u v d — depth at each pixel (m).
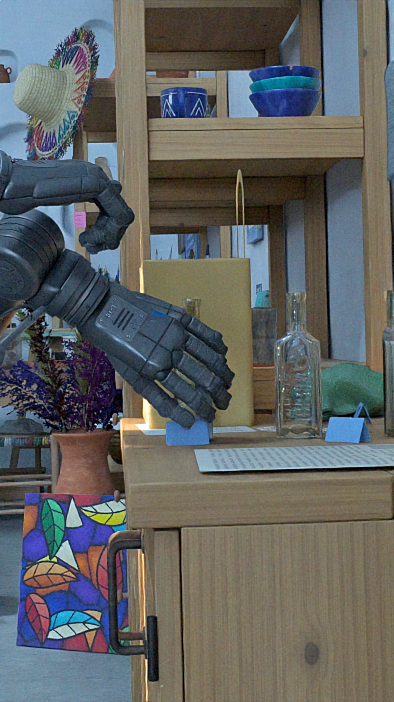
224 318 1.513
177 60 2.924
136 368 1.223
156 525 0.967
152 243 7.601
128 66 1.794
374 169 1.819
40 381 3.779
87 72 4.029
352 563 0.978
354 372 1.607
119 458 4.423
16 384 3.833
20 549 5.471
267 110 1.909
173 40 2.814
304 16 2.371
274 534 0.973
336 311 2.319
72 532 3.738
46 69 4.081
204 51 2.930
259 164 2.204
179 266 1.509
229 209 2.936
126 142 1.795
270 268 2.935
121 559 3.662
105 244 1.193
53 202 1.139
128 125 1.795
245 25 2.692
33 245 1.204
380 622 0.980
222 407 1.267
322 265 2.378
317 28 2.373
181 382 1.225
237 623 0.972
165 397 1.233
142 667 1.659
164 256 7.606
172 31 2.729
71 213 7.734
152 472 1.039
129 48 1.794
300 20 2.390
